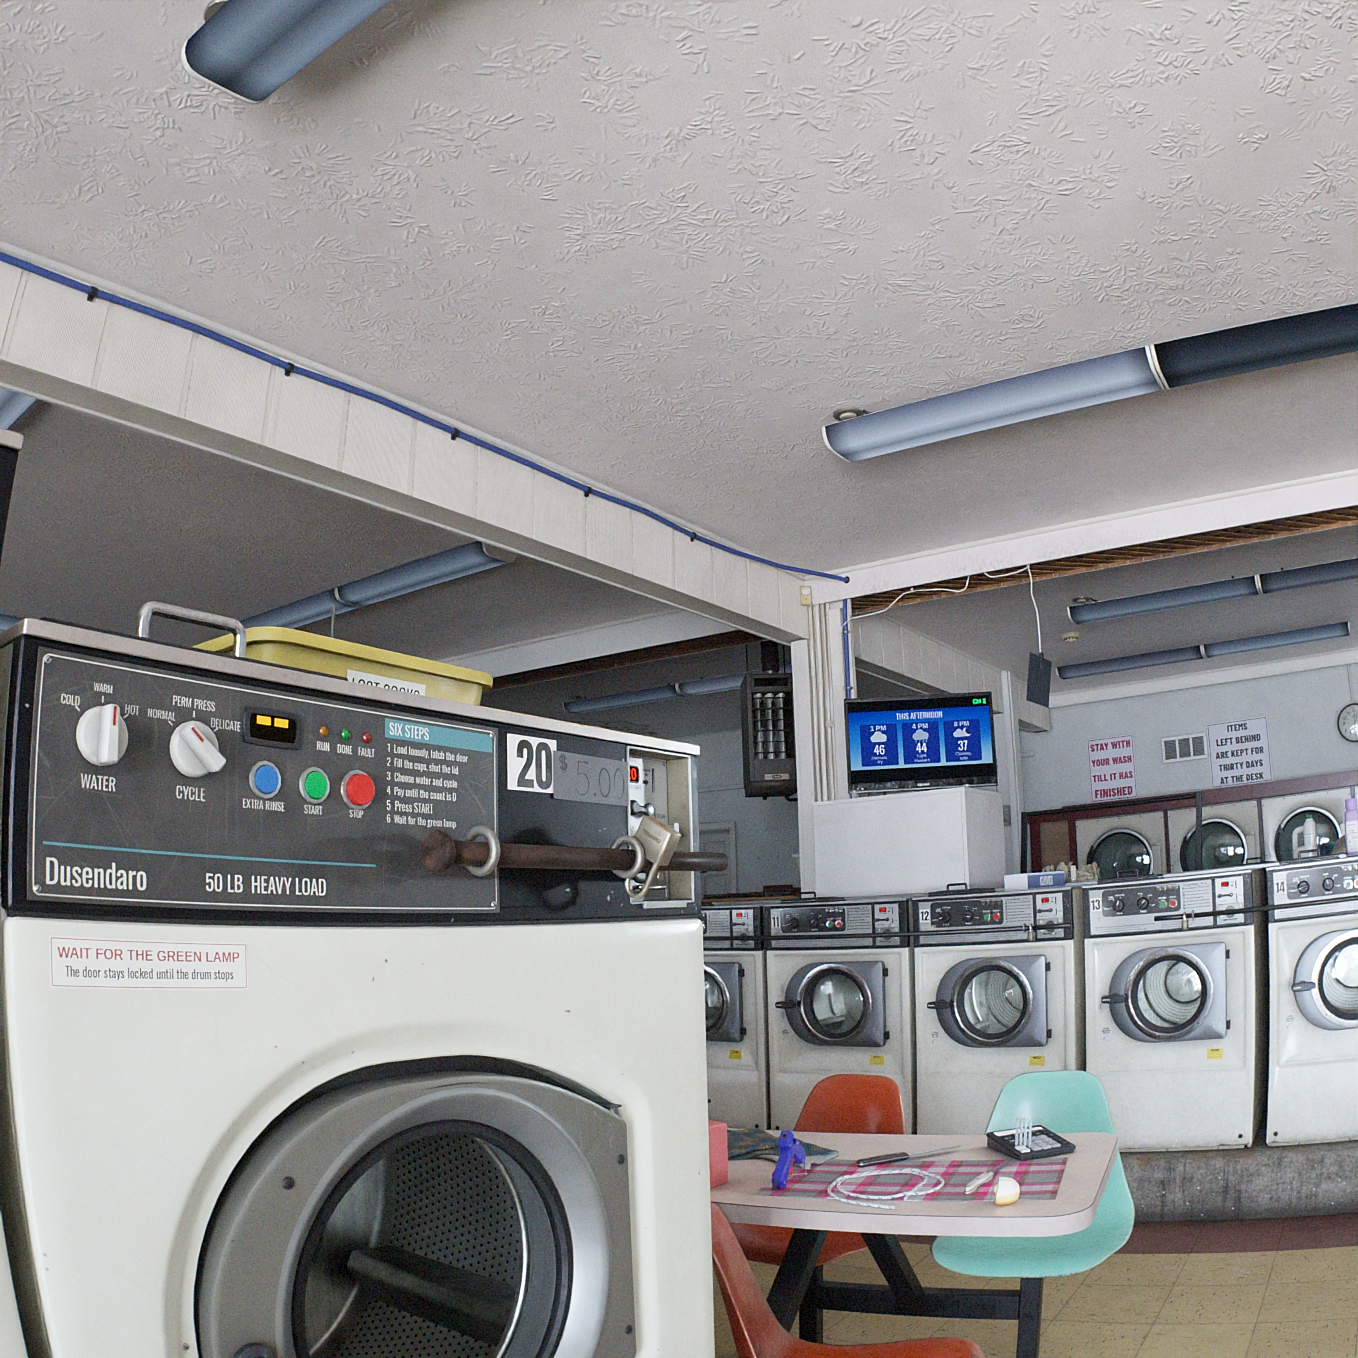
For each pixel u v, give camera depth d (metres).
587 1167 1.019
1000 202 2.501
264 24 1.620
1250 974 3.374
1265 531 4.599
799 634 5.666
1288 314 2.919
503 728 1.031
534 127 2.204
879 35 1.915
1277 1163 3.061
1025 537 5.094
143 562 5.297
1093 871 5.304
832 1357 1.616
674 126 2.228
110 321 2.611
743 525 4.958
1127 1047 3.604
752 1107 4.453
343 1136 0.790
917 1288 2.206
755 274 2.878
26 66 1.678
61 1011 0.615
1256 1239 2.851
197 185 2.244
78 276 2.504
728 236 2.688
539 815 1.055
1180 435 3.907
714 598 5.036
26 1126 0.571
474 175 2.366
